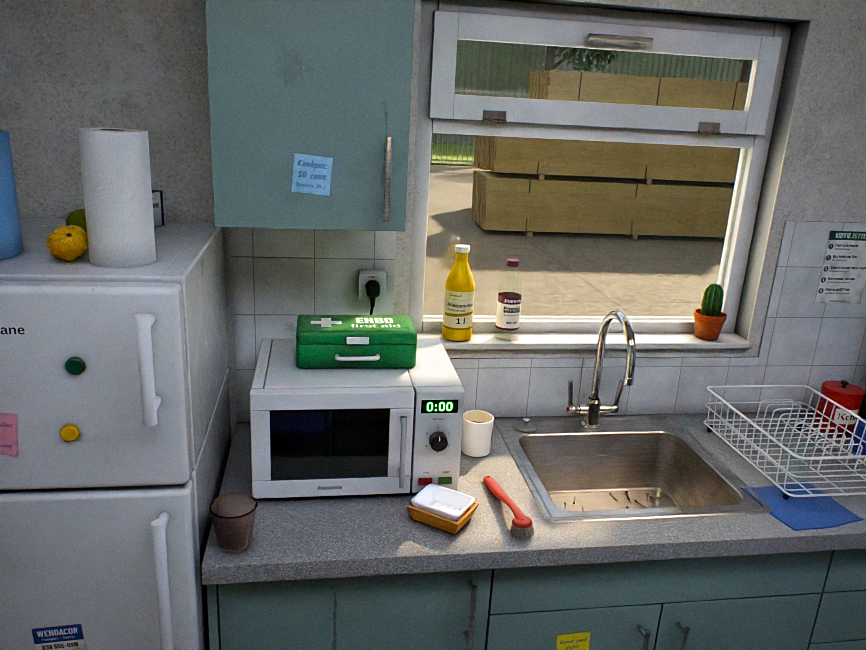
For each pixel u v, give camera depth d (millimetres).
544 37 1776
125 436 1219
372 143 1436
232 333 1836
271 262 1788
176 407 1218
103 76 1608
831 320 2098
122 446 1224
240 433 1847
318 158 1428
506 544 1448
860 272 2062
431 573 1462
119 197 1219
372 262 1828
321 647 1476
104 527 1265
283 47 1356
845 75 1881
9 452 1196
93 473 1231
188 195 1715
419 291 1954
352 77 1391
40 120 1615
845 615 1682
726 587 1598
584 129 1887
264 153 1409
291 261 1795
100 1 1562
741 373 2105
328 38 1363
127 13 1577
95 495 1247
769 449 1875
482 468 1741
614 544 1468
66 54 1583
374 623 1478
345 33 1365
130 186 1224
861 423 1930
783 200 1964
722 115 1910
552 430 1958
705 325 2038
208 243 1492
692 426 2038
